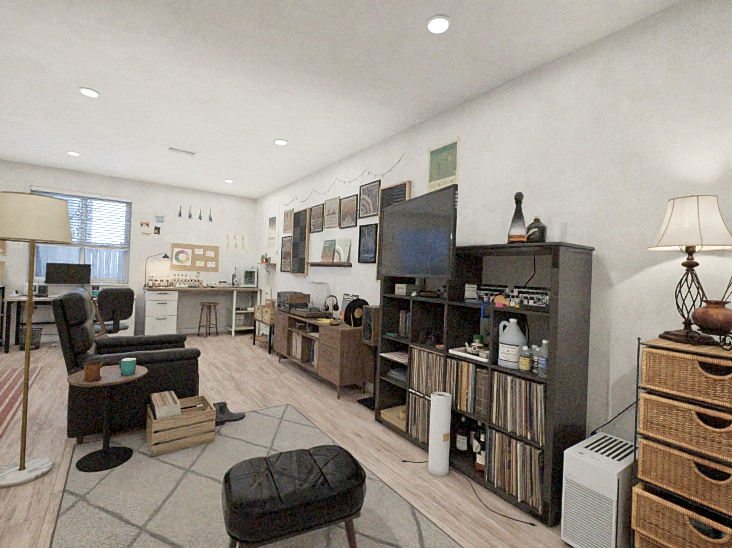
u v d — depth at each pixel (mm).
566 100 2238
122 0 1943
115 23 2132
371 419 3099
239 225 7146
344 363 3484
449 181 3009
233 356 5098
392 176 3653
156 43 2308
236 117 3395
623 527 1587
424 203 2357
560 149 2257
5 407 3025
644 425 1494
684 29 1775
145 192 6206
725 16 1655
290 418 3036
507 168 2563
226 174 5494
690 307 1717
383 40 2187
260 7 1953
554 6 1860
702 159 1702
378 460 2424
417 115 3195
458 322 2526
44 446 2428
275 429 2816
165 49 2369
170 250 6445
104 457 2252
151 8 1994
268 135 3819
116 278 6105
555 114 2292
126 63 2554
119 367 2303
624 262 1949
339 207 4507
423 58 2352
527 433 1972
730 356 1299
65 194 5634
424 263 2327
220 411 2840
